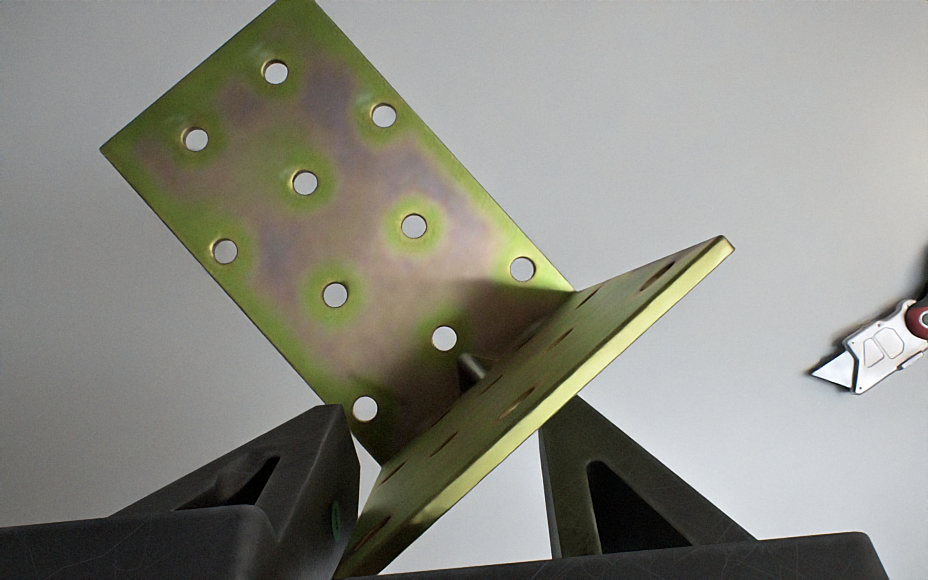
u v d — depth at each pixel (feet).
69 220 1.516
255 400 1.477
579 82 1.589
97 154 1.537
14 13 1.574
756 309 1.532
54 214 1.517
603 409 1.495
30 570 0.250
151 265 1.508
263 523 0.262
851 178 1.577
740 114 1.589
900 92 1.607
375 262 0.608
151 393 1.473
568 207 1.550
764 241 1.552
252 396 1.478
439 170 0.614
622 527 0.378
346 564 0.306
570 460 0.367
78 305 1.493
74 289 1.497
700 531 0.331
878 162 1.583
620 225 1.548
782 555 0.230
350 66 0.616
